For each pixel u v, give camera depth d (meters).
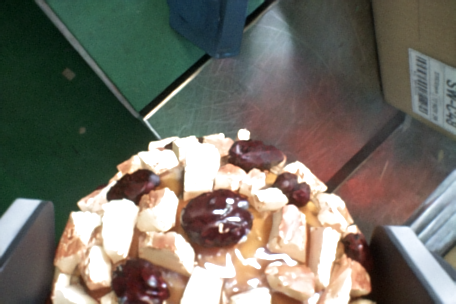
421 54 0.447
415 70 0.473
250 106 0.431
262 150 0.112
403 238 0.101
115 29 0.310
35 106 1.176
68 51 1.153
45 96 1.178
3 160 1.201
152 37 0.330
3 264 0.078
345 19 0.448
